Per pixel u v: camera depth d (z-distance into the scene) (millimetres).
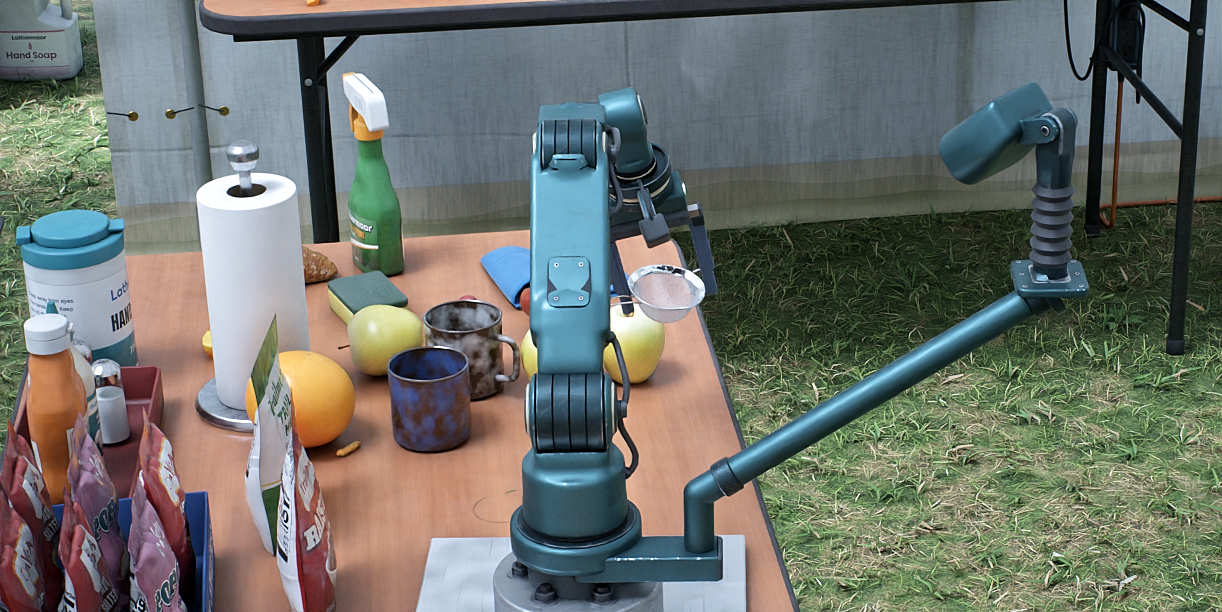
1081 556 3768
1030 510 3900
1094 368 4364
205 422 2564
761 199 4974
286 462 2169
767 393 4285
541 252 2107
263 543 2324
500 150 4850
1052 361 4368
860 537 3827
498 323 2592
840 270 4767
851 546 3779
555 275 2099
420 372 2542
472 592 2222
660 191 2388
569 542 2102
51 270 2558
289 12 3837
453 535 2345
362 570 2287
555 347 2078
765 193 4970
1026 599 3655
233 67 4702
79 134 5482
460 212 4888
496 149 4848
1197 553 3774
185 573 2182
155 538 2046
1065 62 4953
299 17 3828
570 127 2139
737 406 4240
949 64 4918
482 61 4772
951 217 5006
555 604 2115
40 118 5545
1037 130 1989
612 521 2106
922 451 4084
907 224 4939
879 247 4858
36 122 5560
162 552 2039
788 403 4249
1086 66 4964
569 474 2083
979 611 3626
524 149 4857
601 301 2092
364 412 2582
